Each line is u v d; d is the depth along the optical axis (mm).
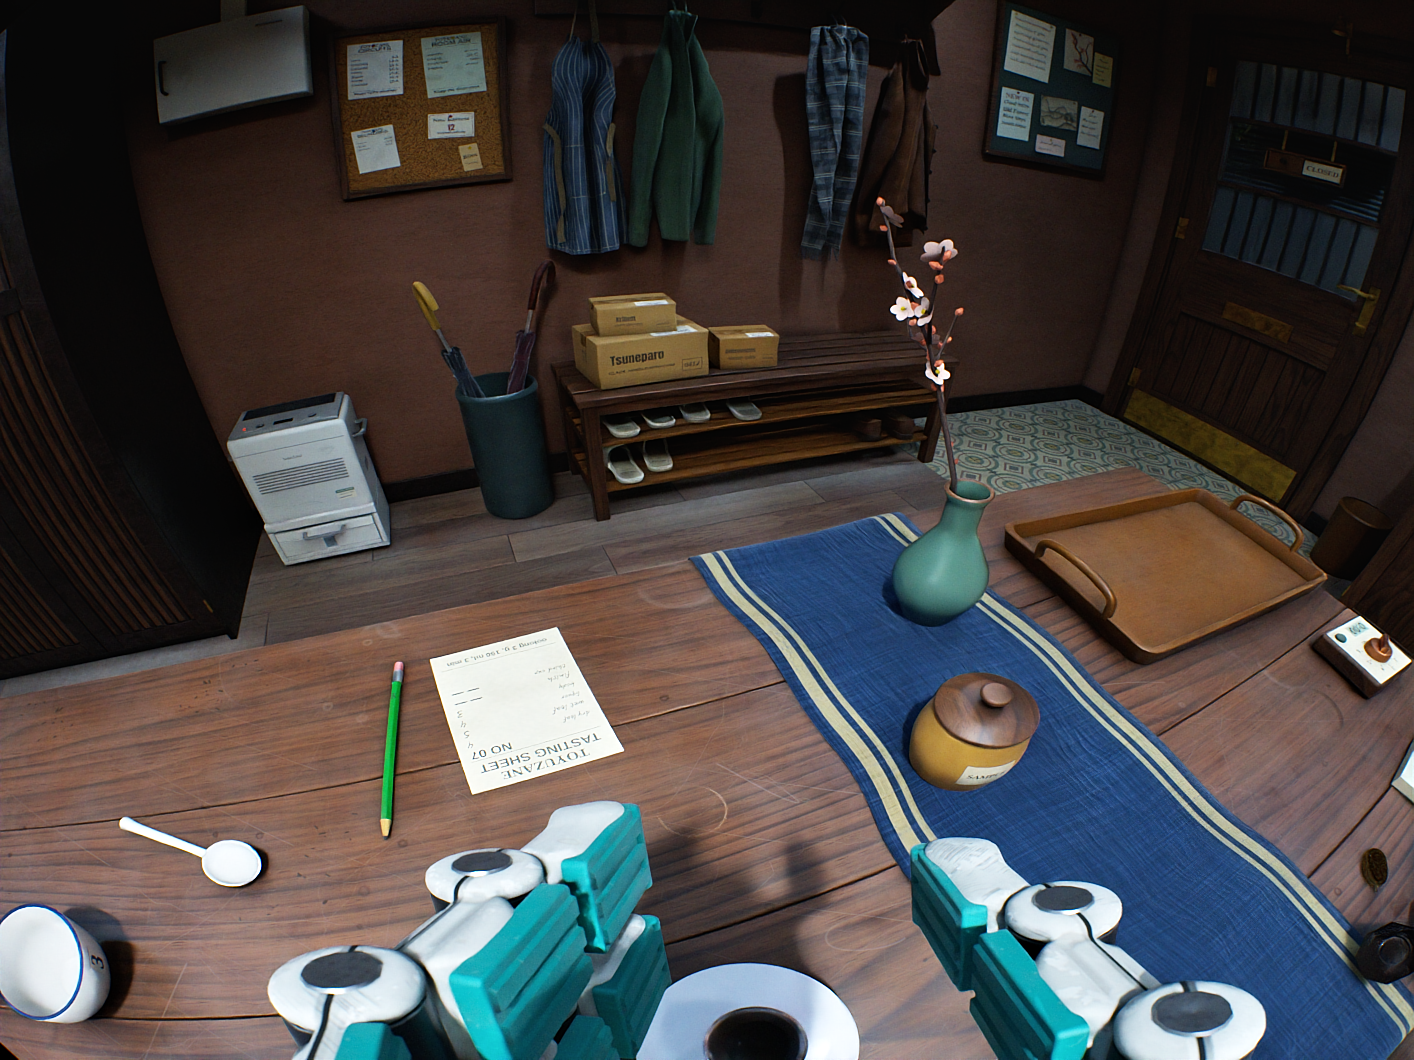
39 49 451
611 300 1620
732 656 507
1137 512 689
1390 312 1388
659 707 461
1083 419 2641
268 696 444
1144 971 52
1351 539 1592
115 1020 193
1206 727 432
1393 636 1279
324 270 1405
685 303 1874
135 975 228
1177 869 330
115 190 929
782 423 2205
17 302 700
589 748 427
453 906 63
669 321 1623
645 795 397
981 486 467
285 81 966
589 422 1640
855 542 637
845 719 452
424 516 1884
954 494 453
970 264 2124
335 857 336
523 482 1792
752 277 1889
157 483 1157
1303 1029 204
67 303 805
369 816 366
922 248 2013
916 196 1686
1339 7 886
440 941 53
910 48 1369
